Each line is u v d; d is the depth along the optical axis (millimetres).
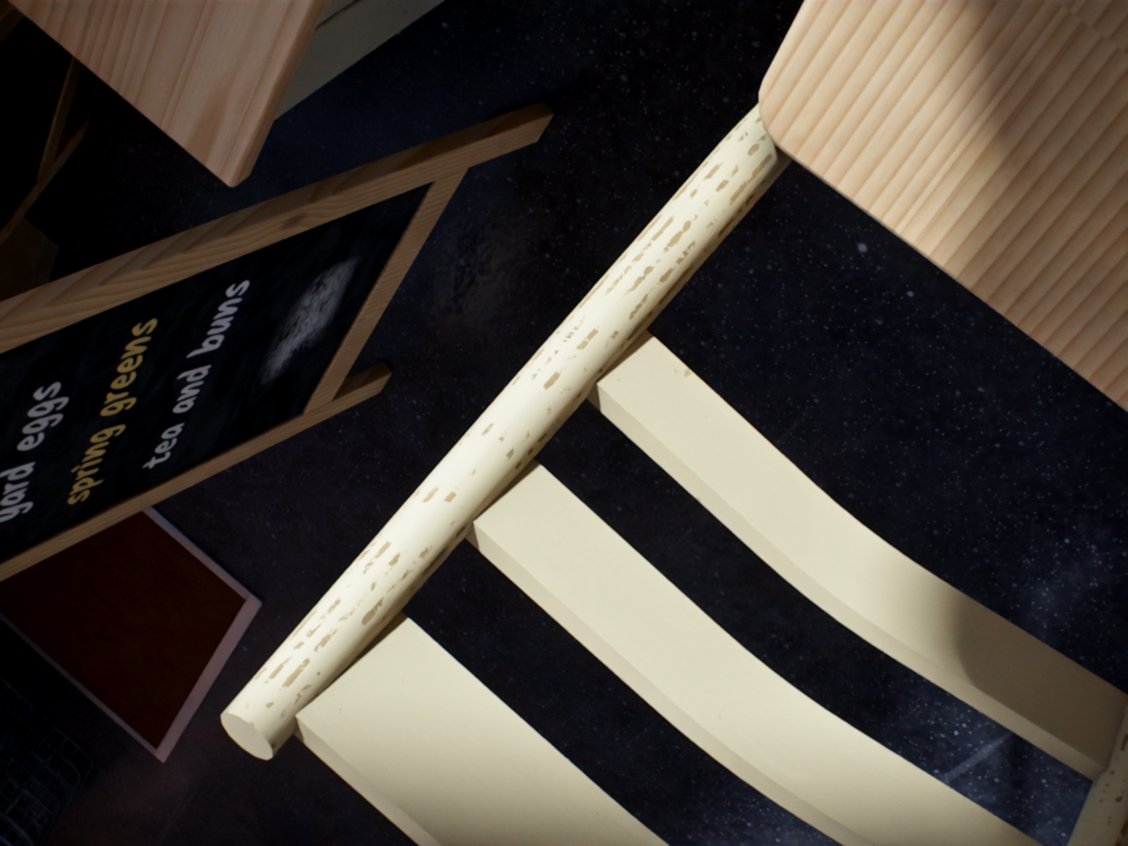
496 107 1494
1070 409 1367
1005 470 1438
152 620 2335
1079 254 782
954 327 1381
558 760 665
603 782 2012
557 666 1923
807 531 766
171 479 1568
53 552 1504
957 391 1417
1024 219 787
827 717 720
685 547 1700
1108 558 1434
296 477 1968
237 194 1736
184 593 2245
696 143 1407
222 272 1269
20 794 2808
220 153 1047
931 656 744
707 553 1689
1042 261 795
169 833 2743
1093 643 1497
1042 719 736
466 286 1644
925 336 1401
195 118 1040
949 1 741
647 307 774
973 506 1479
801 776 695
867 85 789
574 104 1448
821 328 1453
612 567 714
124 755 2655
